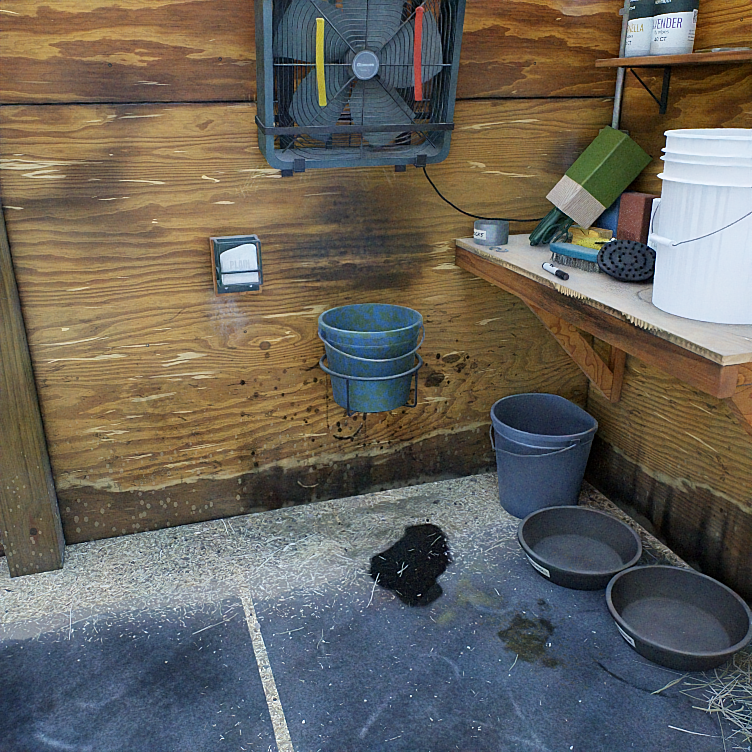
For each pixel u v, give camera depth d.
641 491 2.330
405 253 2.292
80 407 2.138
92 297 2.045
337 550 2.246
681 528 2.170
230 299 2.168
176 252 2.074
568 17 2.198
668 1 1.767
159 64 1.901
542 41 2.198
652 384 2.216
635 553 2.102
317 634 1.900
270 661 1.811
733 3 1.762
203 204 2.053
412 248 2.293
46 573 2.144
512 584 2.085
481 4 2.105
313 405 2.371
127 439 2.216
